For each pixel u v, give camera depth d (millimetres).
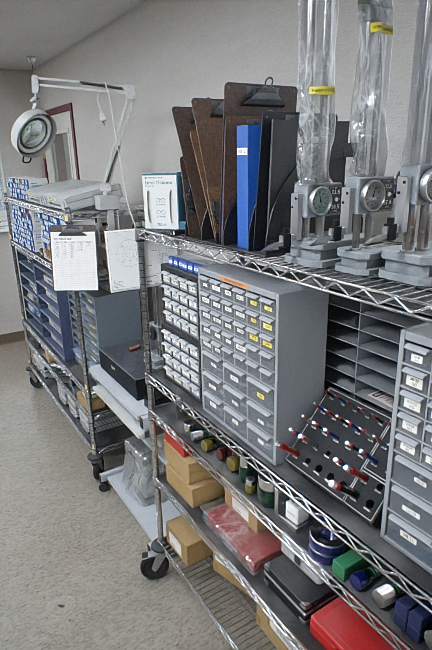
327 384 1467
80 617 2035
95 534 2482
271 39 1886
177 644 1914
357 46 1569
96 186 2610
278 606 1453
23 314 3893
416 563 998
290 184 1165
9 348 4961
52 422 3548
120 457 3116
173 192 1657
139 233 1732
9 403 3838
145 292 1806
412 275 925
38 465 3052
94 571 2260
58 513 2635
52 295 3222
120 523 2553
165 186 1659
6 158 4667
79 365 3028
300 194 1046
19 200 3268
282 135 1119
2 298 4969
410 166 875
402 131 1491
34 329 3688
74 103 3826
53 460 3100
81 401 2854
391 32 897
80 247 2413
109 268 1752
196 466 1862
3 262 4887
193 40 2322
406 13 1410
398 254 932
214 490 1902
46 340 3439
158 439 2390
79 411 3051
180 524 2111
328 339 1445
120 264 1767
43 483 2882
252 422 1374
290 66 1829
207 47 2240
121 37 2943
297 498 1220
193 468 1857
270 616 1447
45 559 2334
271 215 1159
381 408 1323
